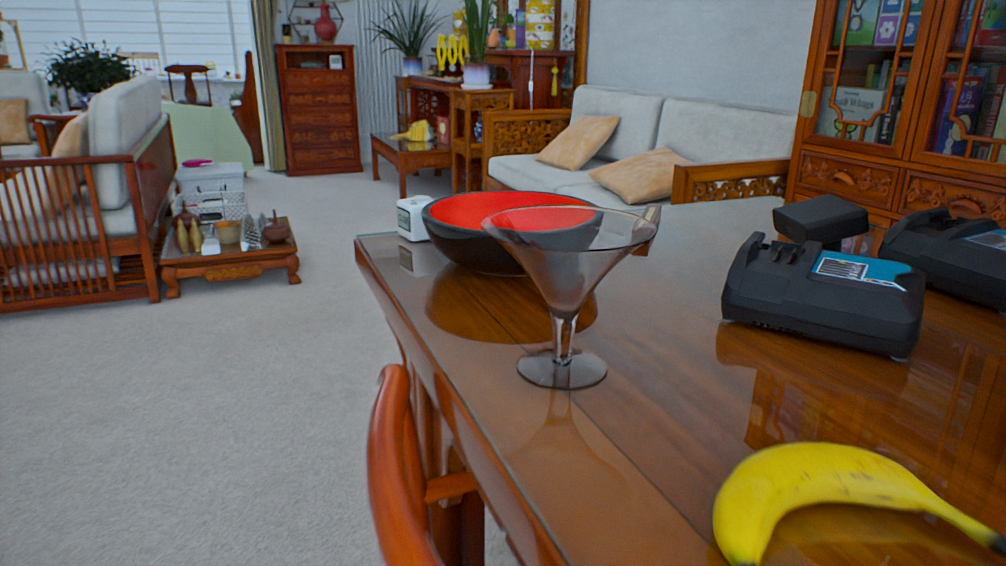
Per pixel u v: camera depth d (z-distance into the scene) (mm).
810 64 2205
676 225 1134
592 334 706
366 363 2409
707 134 2979
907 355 634
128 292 2886
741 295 704
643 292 826
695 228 1117
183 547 1527
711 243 1033
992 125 1896
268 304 2941
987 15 1723
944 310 778
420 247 998
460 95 4243
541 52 4265
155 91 3856
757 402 574
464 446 563
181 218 3279
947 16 1767
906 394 589
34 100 4606
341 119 5729
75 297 2814
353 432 1982
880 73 2249
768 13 2864
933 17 1803
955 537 418
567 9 4462
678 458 495
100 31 8684
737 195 2427
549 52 4285
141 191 2905
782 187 2494
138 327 2694
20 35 8396
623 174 3013
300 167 5726
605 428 533
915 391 595
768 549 407
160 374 2316
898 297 639
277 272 3349
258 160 6321
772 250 768
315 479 1768
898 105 1985
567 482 466
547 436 521
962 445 515
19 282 2724
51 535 1560
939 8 1785
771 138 2631
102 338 2592
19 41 8212
